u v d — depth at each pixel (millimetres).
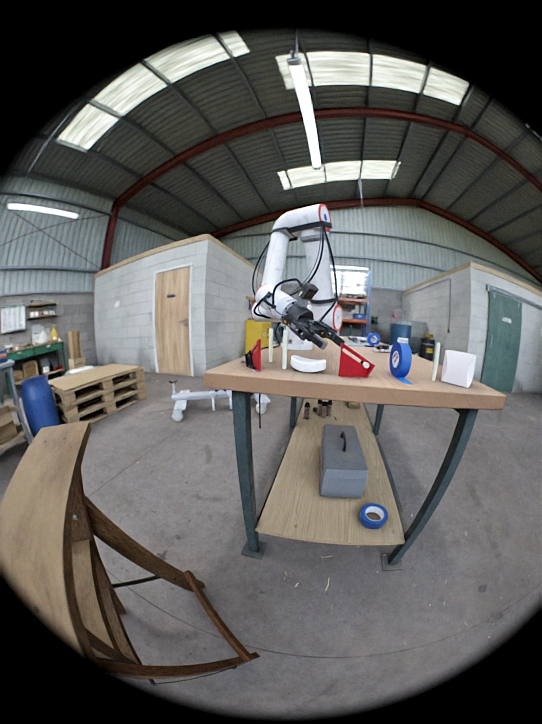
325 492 835
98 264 3936
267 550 730
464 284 3006
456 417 2044
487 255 5616
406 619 299
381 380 447
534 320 2391
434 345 4459
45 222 1686
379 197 6322
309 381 430
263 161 4127
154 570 362
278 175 4931
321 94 1533
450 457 451
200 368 3586
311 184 5629
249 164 4191
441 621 215
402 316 7090
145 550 358
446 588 366
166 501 936
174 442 1552
